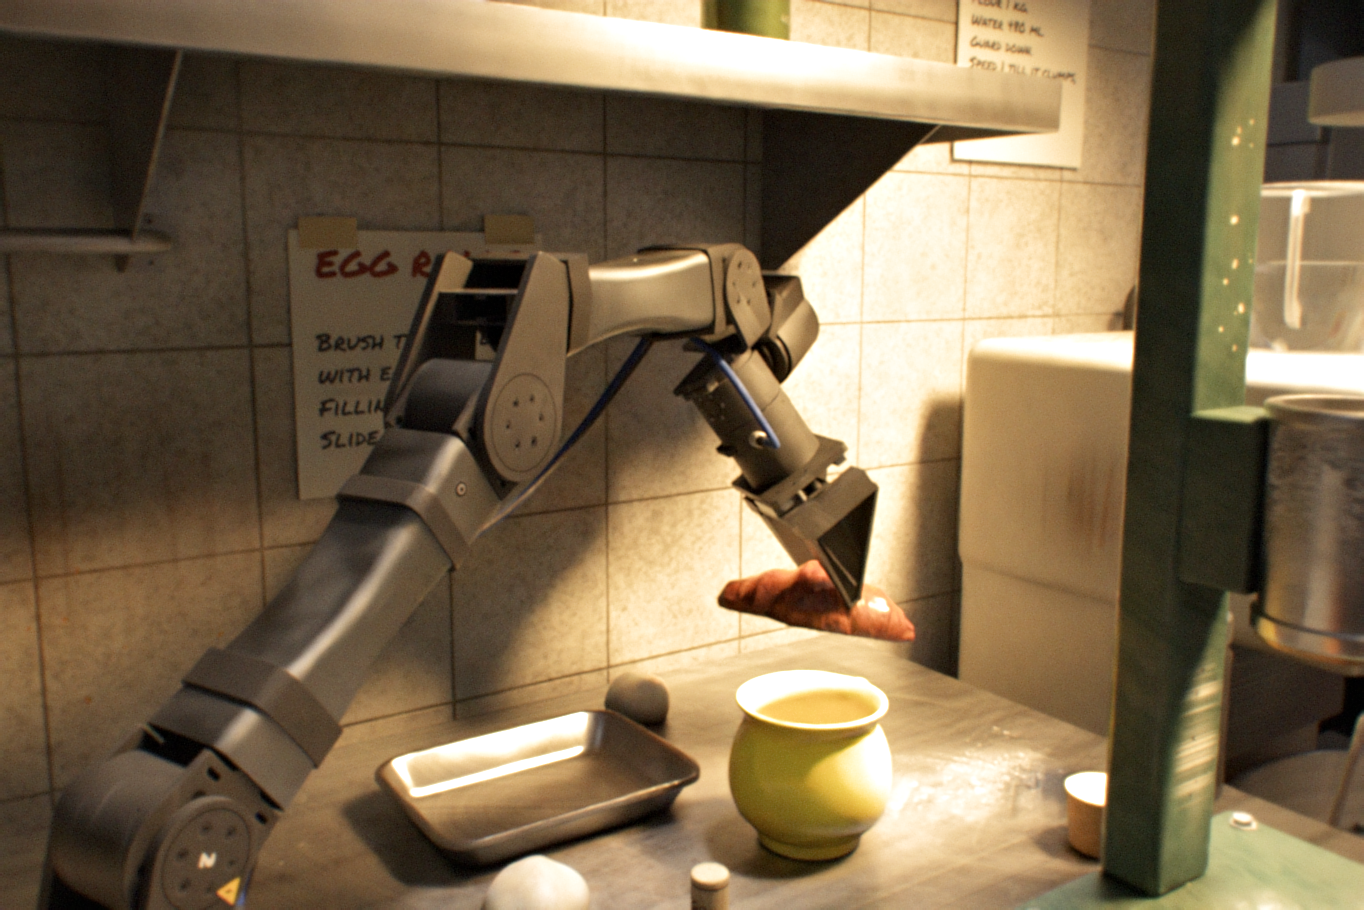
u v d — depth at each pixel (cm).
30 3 53.4
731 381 84.0
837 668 112.4
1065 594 115.4
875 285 121.3
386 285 91.5
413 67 63.7
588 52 69.5
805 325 93.6
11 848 77.6
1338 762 123.3
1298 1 297.9
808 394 118.1
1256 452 62.0
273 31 59.4
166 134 81.9
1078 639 114.6
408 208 92.3
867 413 123.0
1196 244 63.7
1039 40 129.6
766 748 75.4
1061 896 69.8
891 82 83.2
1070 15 131.9
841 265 118.3
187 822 49.3
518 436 64.6
